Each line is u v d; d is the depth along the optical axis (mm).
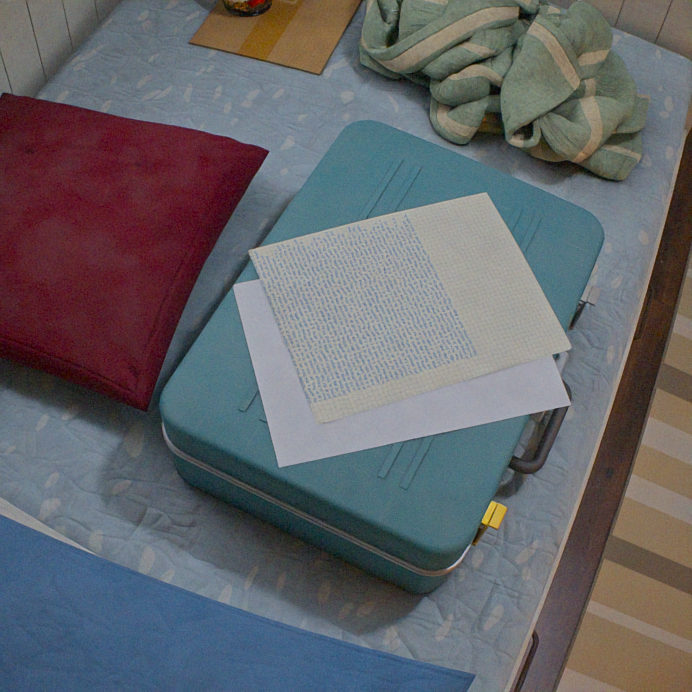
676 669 1448
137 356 995
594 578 1517
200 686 700
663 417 1648
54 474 1020
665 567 1525
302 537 978
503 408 892
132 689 685
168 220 1049
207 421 881
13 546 753
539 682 1447
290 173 1206
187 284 1051
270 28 1328
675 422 1645
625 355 1304
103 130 1095
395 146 1032
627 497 1580
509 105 1142
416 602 967
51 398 1060
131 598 738
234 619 752
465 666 938
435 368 907
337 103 1264
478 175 1017
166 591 756
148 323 1006
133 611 729
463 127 1214
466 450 873
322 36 1322
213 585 971
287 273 951
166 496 1012
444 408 889
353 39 1326
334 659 742
